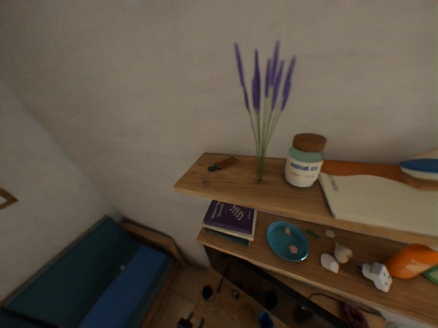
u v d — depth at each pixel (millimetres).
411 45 231
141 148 669
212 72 364
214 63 350
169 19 332
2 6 488
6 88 795
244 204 305
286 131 381
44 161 955
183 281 1407
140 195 997
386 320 753
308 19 255
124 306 977
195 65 369
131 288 1062
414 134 291
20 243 893
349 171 326
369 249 437
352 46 254
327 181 307
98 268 1131
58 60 538
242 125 417
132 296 1019
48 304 899
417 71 244
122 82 487
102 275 1144
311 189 303
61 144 989
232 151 485
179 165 637
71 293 988
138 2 335
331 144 359
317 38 264
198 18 311
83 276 1052
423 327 667
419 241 206
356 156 354
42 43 518
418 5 209
